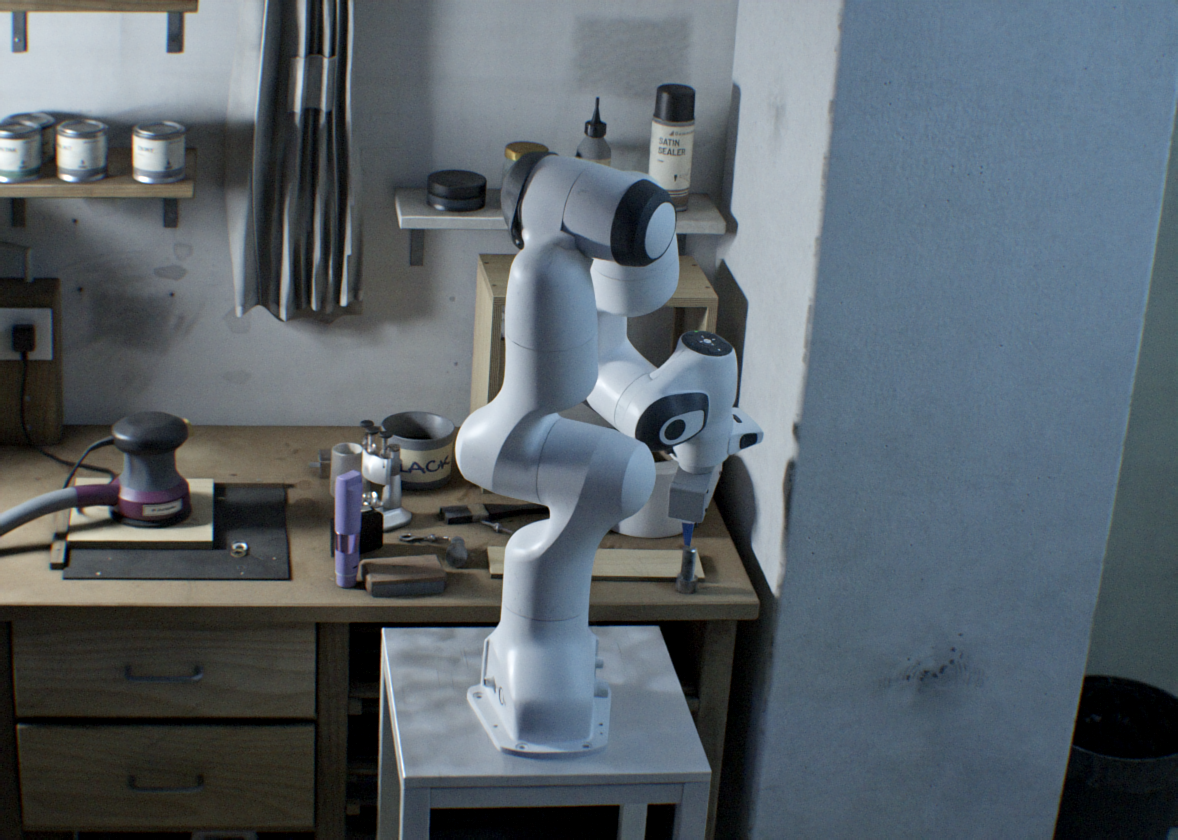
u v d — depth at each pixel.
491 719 2.914
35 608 3.104
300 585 3.211
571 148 3.620
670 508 3.140
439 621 3.204
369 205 3.608
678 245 3.705
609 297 2.872
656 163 3.550
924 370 3.193
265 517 3.392
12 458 3.525
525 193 2.729
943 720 3.428
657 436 3.006
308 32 3.433
